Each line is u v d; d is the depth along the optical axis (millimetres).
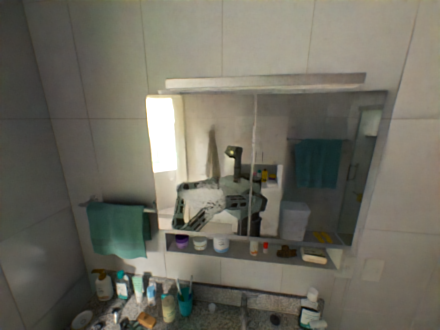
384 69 577
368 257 755
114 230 794
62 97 768
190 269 914
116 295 953
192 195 647
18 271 708
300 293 853
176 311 874
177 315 857
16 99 682
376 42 562
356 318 844
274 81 455
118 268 987
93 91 741
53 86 761
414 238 705
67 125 800
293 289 853
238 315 854
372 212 703
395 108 601
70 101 768
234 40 618
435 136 605
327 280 813
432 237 694
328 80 437
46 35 708
